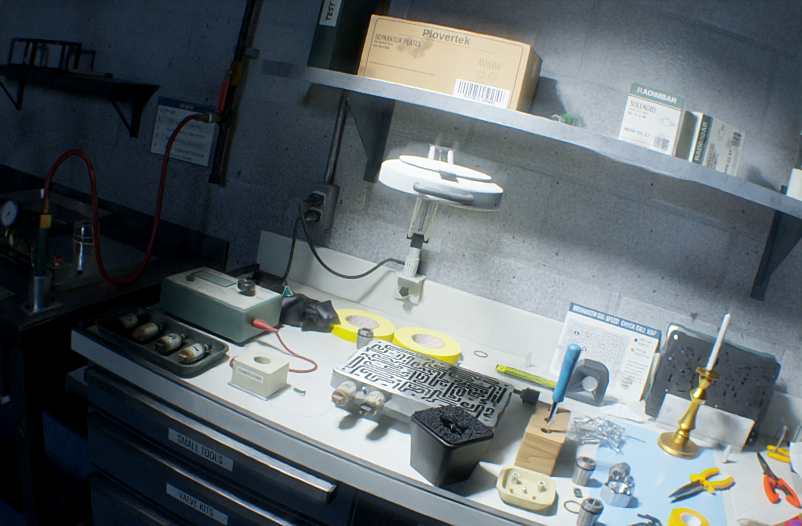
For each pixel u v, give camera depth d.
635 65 1.224
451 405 0.909
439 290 1.436
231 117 1.507
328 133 1.478
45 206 1.031
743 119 1.167
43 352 1.163
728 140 1.057
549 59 1.282
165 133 1.628
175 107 1.603
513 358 1.387
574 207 1.326
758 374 1.138
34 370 1.069
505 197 1.372
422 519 0.871
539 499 0.854
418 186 0.800
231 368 1.036
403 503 0.841
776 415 1.226
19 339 0.996
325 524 0.920
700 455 1.085
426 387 0.989
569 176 1.320
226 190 1.599
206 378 0.980
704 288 1.262
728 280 1.241
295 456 0.884
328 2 1.169
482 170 1.377
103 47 1.665
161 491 1.017
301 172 1.519
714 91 1.178
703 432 1.149
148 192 1.690
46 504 1.165
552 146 1.318
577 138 1.055
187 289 1.136
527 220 1.365
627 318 1.331
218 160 1.529
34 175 1.834
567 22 1.253
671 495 0.900
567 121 1.161
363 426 0.960
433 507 0.827
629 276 1.314
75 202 1.750
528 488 0.878
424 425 0.842
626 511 0.860
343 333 1.271
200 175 1.619
